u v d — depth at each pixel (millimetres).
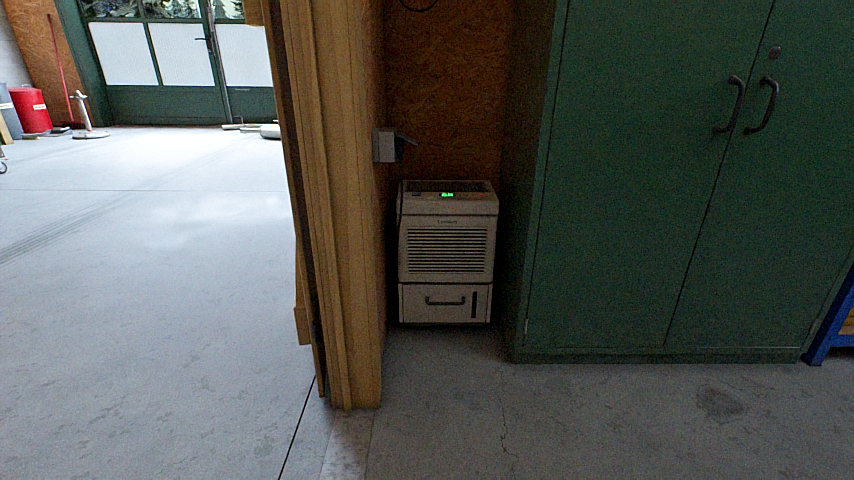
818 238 1023
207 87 5036
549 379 1143
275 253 1857
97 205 2421
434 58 1242
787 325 1139
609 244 1021
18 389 1086
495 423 1003
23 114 4432
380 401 1063
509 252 1228
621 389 1111
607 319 1121
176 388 1096
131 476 866
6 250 1853
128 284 1591
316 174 774
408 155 1369
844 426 1006
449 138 1347
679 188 960
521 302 1092
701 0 795
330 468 885
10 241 1943
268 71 4985
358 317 917
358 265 860
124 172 3109
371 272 880
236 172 3147
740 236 1017
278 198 2580
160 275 1659
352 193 791
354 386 1005
